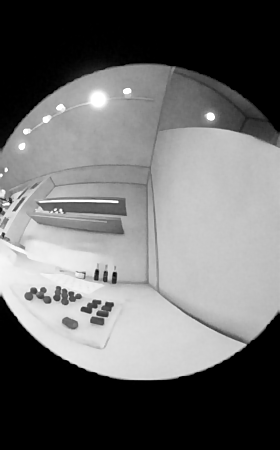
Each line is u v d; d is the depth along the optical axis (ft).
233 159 0.322
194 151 0.764
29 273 0.519
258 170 0.173
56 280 0.916
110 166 4.867
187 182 1.013
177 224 1.282
